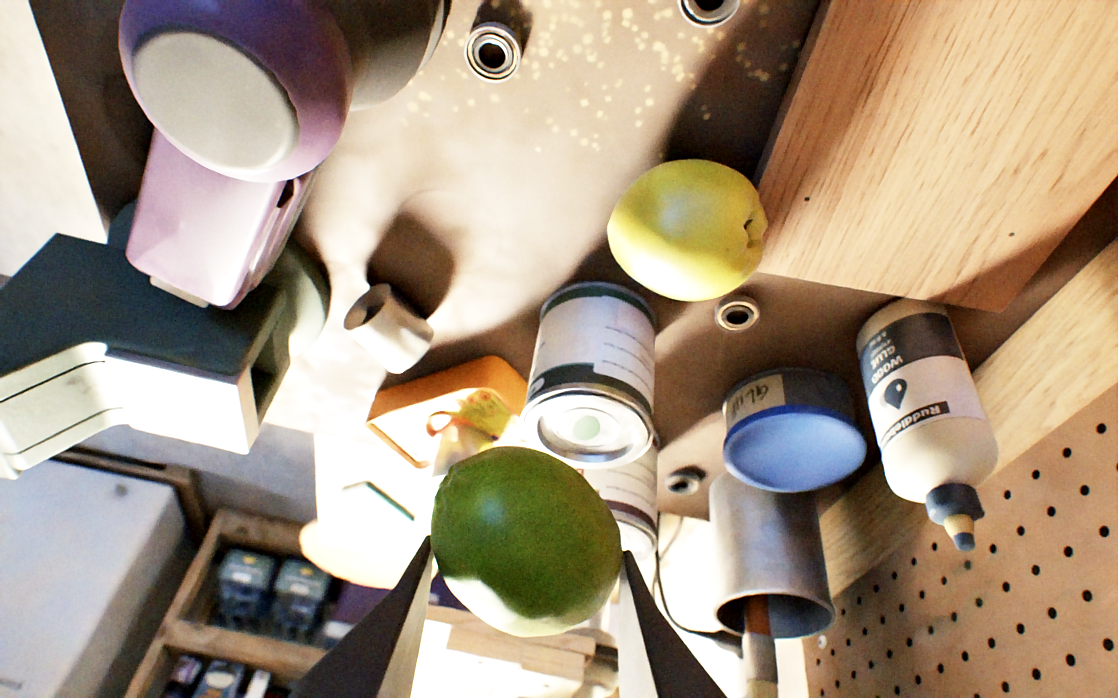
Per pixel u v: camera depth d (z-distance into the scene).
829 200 0.408
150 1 0.257
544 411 0.446
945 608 0.481
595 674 0.897
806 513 0.606
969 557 0.470
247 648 2.467
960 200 0.398
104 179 0.485
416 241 0.492
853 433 0.512
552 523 0.210
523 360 0.569
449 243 0.490
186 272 0.387
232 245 0.368
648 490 0.569
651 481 0.579
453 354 0.574
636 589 0.219
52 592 2.240
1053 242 0.411
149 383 0.444
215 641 2.459
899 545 0.552
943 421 0.402
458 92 0.407
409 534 1.204
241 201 0.346
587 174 0.437
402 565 1.583
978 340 0.498
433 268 0.509
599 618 0.962
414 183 0.457
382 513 1.135
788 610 0.625
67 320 0.432
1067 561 0.397
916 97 0.359
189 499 2.658
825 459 0.541
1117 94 0.347
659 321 0.521
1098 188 0.384
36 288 0.442
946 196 0.398
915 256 0.429
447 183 0.454
